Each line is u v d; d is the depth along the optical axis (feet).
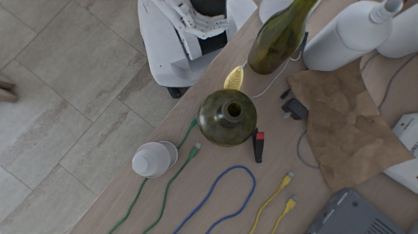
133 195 1.811
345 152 1.830
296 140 1.853
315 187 1.816
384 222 1.639
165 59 3.143
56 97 4.348
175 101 4.339
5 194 4.176
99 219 1.793
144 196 1.810
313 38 1.755
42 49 4.442
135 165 1.185
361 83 1.890
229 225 1.788
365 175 1.779
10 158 4.237
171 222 1.790
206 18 1.514
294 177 1.824
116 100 4.342
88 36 4.467
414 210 1.801
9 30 4.476
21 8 4.520
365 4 1.332
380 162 1.715
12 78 4.385
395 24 1.704
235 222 1.790
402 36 1.665
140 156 1.202
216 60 1.920
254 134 1.838
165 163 1.373
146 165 1.185
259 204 1.803
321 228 1.650
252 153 1.842
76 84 4.373
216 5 2.324
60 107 4.329
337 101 1.870
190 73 3.307
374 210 1.647
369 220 1.640
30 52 4.435
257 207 1.801
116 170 4.213
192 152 1.804
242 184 1.818
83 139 4.270
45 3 4.533
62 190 4.179
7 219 4.136
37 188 4.183
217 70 1.911
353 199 1.654
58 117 4.311
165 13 1.343
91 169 4.215
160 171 1.353
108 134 4.278
